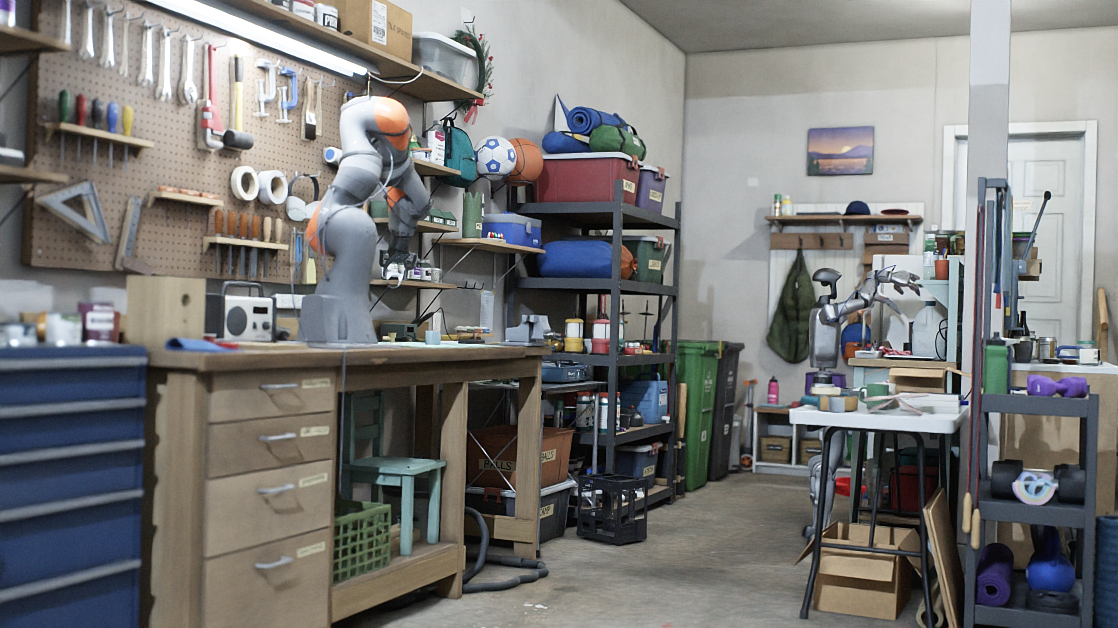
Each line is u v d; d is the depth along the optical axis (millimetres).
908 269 5717
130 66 3299
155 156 3403
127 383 2710
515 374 4466
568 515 5570
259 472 2981
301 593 3164
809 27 7647
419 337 4882
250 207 3820
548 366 5136
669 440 6406
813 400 3968
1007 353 3677
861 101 7983
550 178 5755
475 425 5490
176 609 2779
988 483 4153
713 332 8383
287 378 3082
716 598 4202
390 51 4184
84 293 3221
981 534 4256
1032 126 7512
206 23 3660
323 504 3252
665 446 6431
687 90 8500
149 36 3343
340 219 3546
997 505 3607
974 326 3621
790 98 8186
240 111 3703
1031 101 7533
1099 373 4750
